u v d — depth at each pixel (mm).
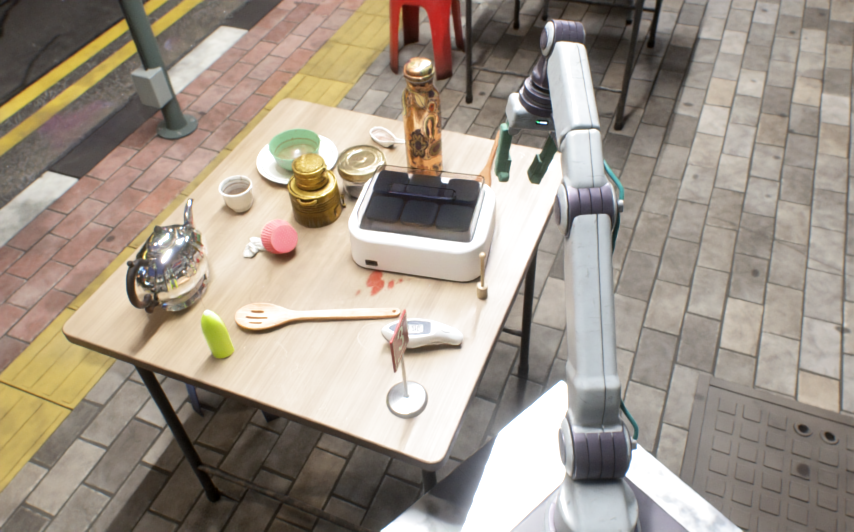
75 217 2687
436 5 2991
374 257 1342
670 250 2390
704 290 2263
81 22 3753
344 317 1281
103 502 1888
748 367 2056
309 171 1390
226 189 1512
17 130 3102
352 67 3328
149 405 2088
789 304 2204
